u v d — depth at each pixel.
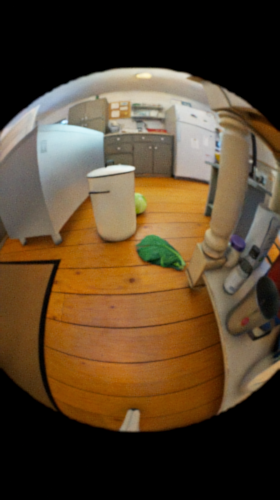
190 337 0.378
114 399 0.162
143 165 1.800
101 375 0.258
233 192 0.201
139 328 0.425
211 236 0.322
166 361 0.314
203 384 0.186
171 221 0.932
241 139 0.096
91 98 0.697
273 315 0.105
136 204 0.886
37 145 0.248
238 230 0.635
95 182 0.529
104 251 0.723
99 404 0.118
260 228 0.254
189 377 0.237
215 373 0.214
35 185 0.410
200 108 0.952
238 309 0.198
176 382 0.229
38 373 0.142
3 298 0.386
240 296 0.283
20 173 0.323
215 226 0.293
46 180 0.446
